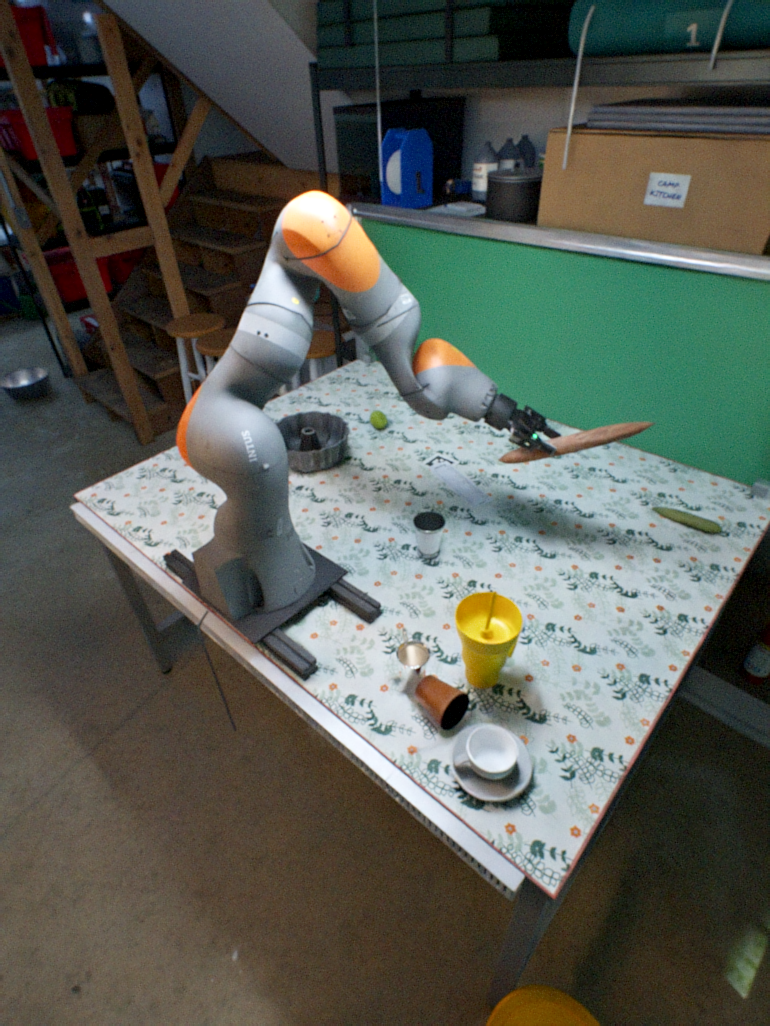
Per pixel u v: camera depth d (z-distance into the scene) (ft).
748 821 5.724
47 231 11.750
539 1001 3.965
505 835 3.026
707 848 5.546
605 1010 4.638
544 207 5.922
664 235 5.260
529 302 5.921
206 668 7.448
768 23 4.183
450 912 5.212
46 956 5.068
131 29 8.841
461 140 7.979
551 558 4.674
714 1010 4.613
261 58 7.997
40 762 6.512
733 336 4.818
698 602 4.243
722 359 4.961
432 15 5.733
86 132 11.889
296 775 6.276
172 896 5.400
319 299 11.382
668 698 3.626
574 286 5.521
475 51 5.606
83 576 8.914
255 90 9.000
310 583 4.304
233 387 3.525
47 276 12.074
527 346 6.191
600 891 5.297
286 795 6.108
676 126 4.984
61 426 12.792
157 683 7.294
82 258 9.681
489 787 3.198
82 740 6.708
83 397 13.545
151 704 7.055
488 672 3.554
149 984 4.884
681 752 6.311
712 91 6.182
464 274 6.279
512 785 3.188
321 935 5.112
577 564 4.608
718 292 4.734
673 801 5.904
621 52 4.945
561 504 5.229
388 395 7.076
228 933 5.151
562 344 5.903
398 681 3.804
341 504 5.360
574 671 3.812
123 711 6.992
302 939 5.094
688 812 5.813
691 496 5.246
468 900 5.281
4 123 11.003
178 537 5.074
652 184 5.133
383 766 3.359
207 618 4.322
